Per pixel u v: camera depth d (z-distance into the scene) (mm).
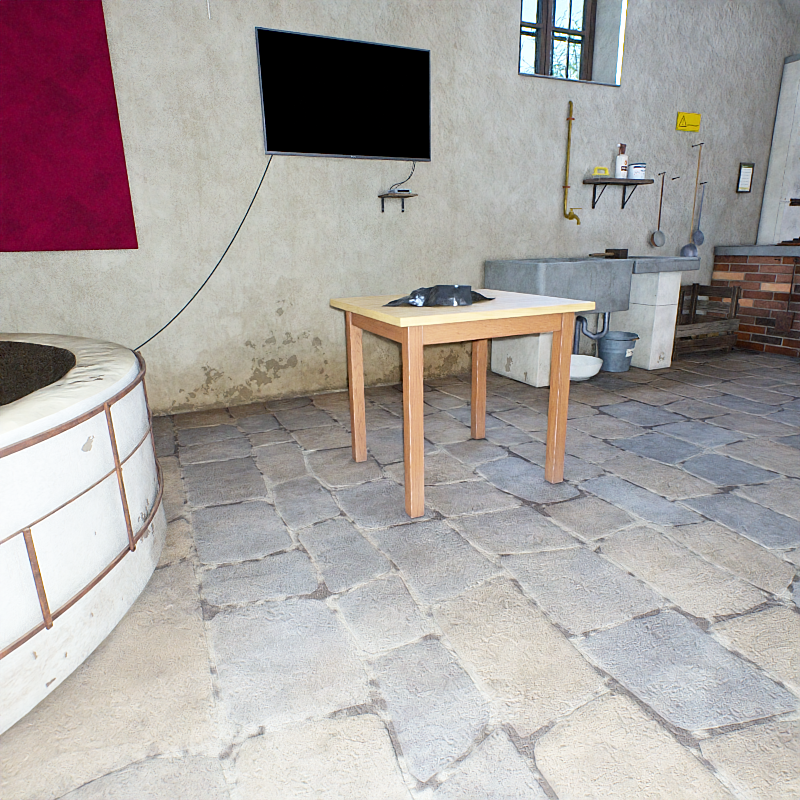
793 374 3766
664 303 3865
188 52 2796
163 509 1934
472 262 3786
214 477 2292
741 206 4761
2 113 2500
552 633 1342
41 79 2528
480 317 1769
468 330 1830
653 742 1047
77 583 1273
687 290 4687
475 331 1843
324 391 3559
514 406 3181
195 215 2993
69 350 1946
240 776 999
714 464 2315
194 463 2453
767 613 1398
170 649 1316
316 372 3506
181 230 2982
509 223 3832
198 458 2504
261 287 3234
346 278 3437
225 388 3290
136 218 2879
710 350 4619
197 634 1366
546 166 3845
